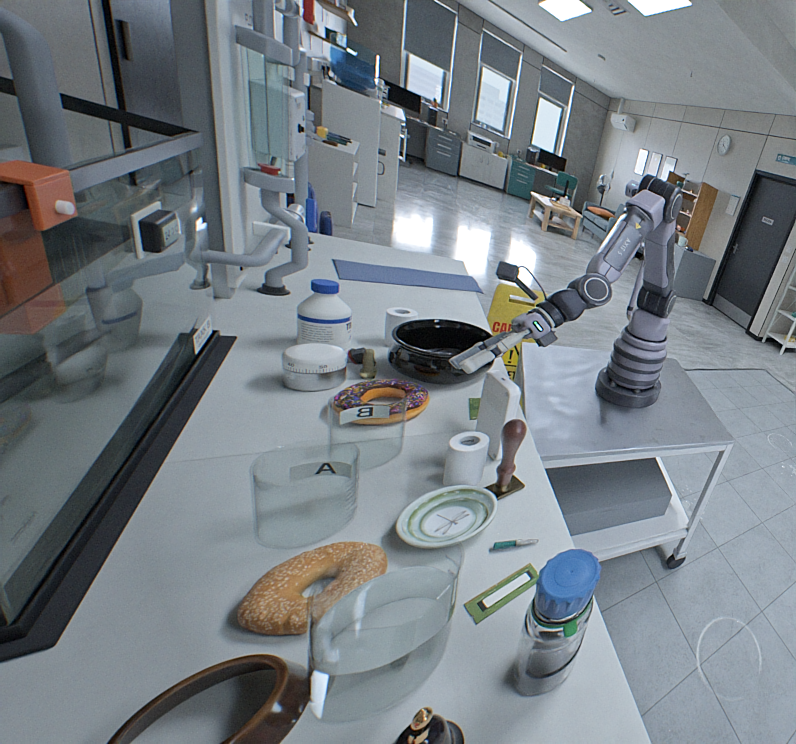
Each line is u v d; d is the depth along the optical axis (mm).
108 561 304
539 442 781
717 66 3946
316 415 499
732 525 1584
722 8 2440
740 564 1415
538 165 7740
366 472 457
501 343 465
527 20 5263
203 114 531
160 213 368
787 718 1011
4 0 656
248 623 296
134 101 1009
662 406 1120
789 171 4382
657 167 6498
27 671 246
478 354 446
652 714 902
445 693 314
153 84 1086
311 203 766
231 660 262
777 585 1397
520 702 327
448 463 467
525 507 501
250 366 527
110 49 907
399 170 5191
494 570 415
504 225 4766
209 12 491
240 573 330
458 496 465
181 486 369
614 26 4105
